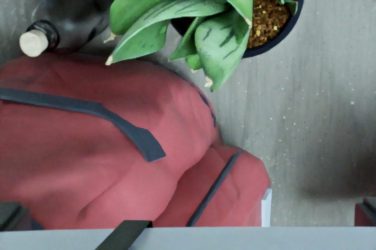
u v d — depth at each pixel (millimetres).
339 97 563
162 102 526
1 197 404
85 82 530
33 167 433
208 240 121
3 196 405
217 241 120
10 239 124
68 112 485
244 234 124
